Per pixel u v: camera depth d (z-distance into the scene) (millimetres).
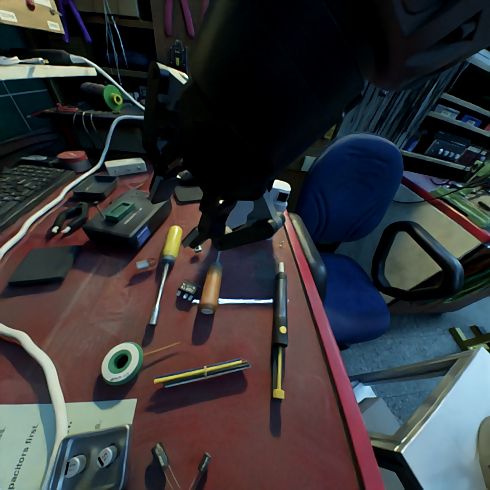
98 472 129
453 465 240
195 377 182
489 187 1078
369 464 155
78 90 828
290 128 67
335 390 199
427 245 601
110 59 674
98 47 733
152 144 127
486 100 855
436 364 474
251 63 52
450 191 728
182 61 638
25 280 227
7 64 264
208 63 58
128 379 175
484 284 760
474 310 1320
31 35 570
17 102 597
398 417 778
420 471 234
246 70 54
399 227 706
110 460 128
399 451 254
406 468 243
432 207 776
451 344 1082
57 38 618
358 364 934
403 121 810
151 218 320
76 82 809
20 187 350
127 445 138
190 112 98
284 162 87
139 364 185
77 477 125
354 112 776
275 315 241
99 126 537
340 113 67
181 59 634
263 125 65
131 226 291
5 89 551
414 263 848
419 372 526
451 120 848
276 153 77
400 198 940
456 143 962
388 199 680
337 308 655
